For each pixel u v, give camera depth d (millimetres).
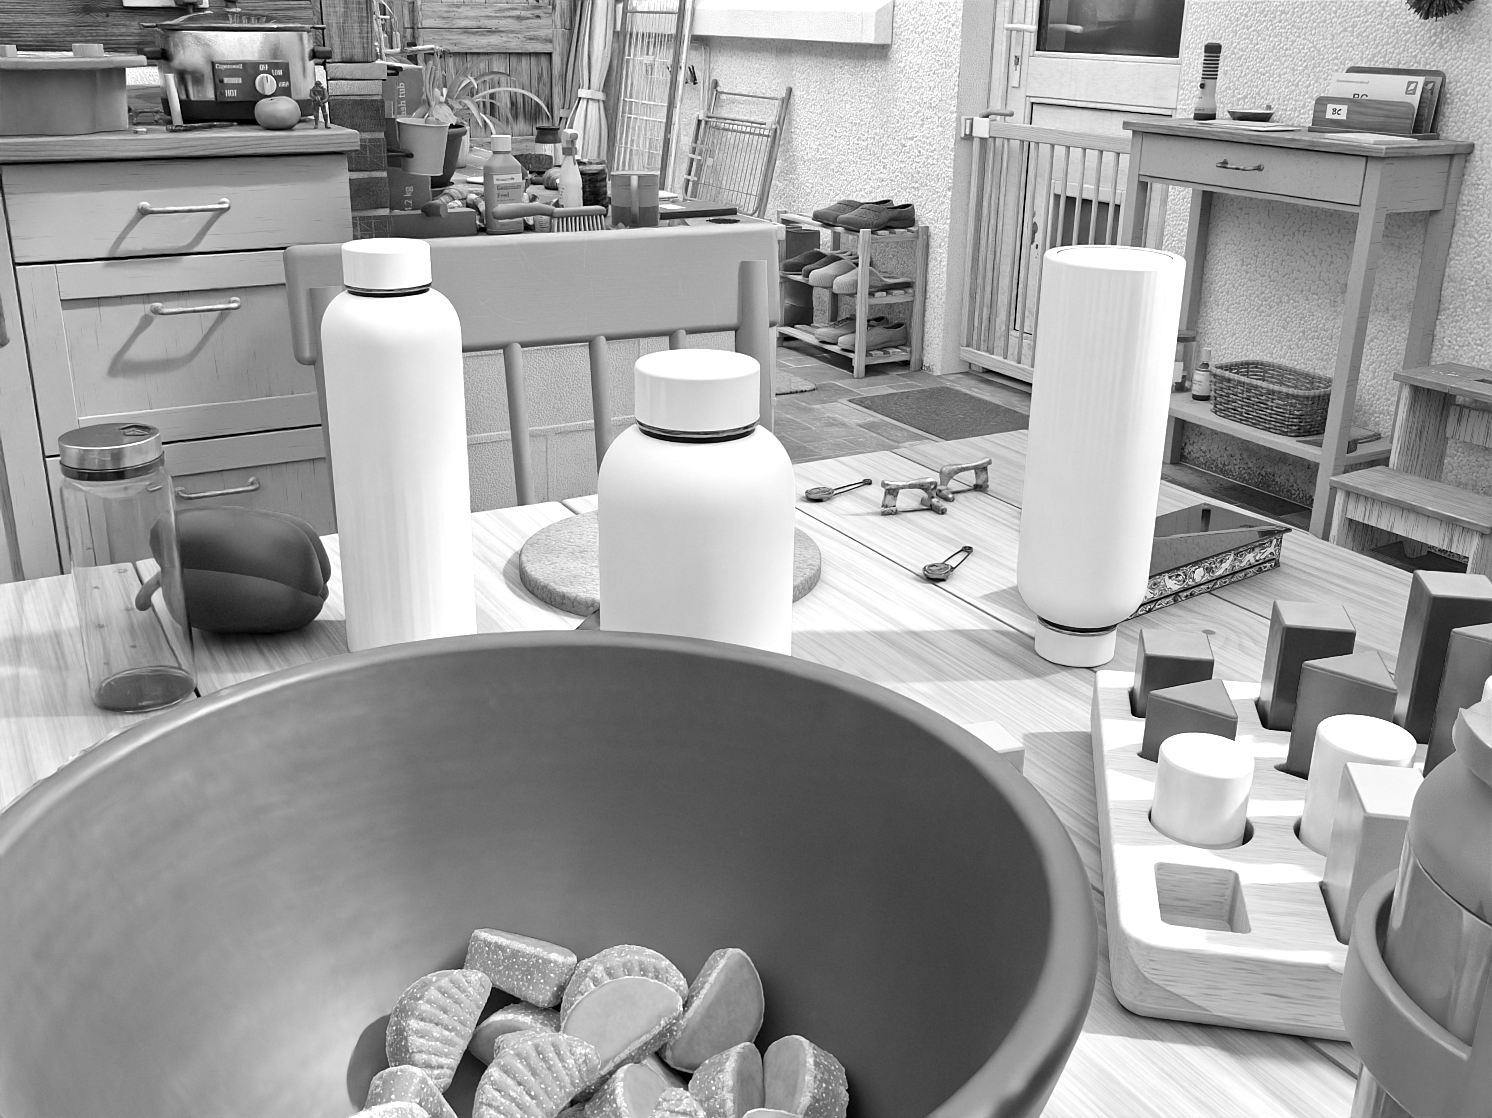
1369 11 3153
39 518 2365
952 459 1168
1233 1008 510
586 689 489
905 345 4795
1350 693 597
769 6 5118
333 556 943
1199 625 858
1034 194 4242
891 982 426
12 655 794
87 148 2212
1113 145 3921
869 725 451
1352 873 502
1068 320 730
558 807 490
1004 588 909
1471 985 253
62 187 2233
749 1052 419
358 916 464
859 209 4546
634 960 437
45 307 2273
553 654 488
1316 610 660
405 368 731
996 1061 294
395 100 3012
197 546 785
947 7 4375
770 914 467
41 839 379
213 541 785
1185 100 3635
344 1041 447
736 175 5384
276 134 2338
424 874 477
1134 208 3489
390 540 760
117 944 398
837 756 460
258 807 448
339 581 903
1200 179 3295
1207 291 3672
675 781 486
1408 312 3186
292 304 1049
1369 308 3005
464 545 787
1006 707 753
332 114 2863
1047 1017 307
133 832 412
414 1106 357
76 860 391
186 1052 407
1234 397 3354
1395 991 266
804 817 466
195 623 796
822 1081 404
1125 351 725
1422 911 264
